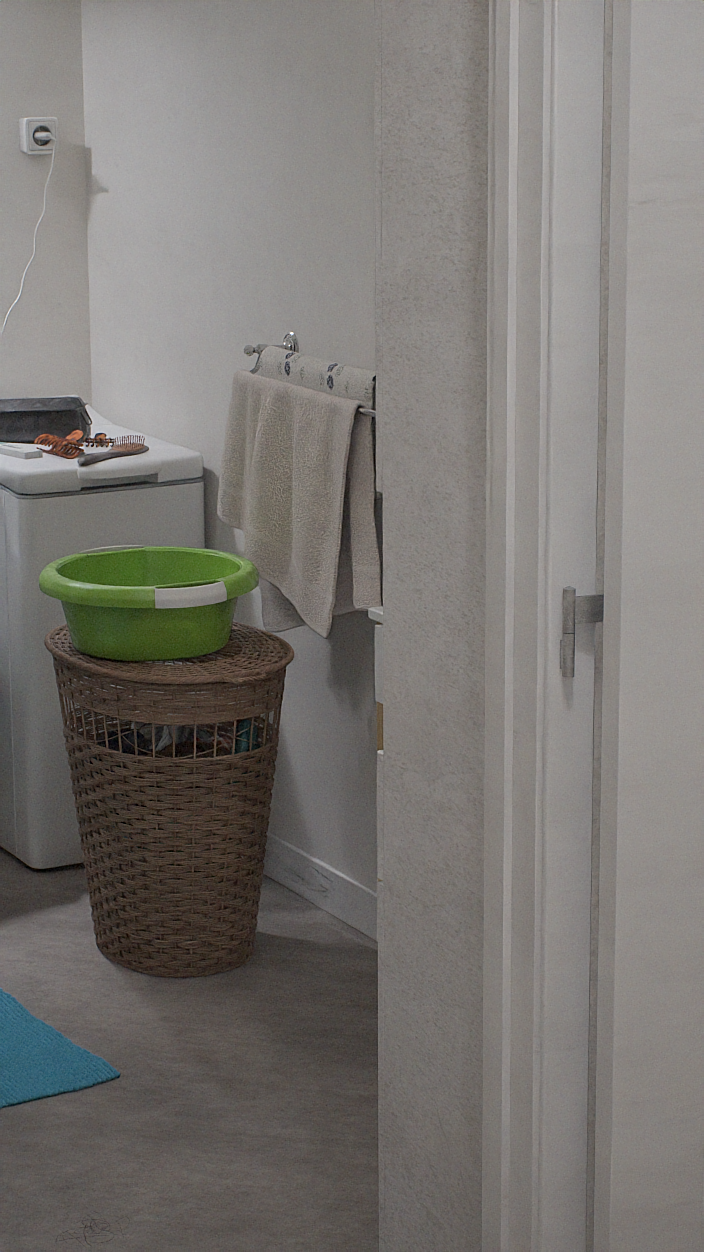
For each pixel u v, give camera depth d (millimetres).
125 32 5591
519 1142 2951
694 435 2727
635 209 2651
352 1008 4743
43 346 5877
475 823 3104
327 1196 4012
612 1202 2885
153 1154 4158
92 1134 4231
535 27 2675
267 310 5184
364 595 4726
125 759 4775
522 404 2775
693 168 2664
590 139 2701
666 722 2785
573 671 2799
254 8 5089
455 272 3003
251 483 4979
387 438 3178
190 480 5439
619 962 2826
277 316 5151
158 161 5525
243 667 4745
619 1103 2862
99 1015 4717
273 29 5033
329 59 4863
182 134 5415
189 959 4876
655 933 2834
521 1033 2921
